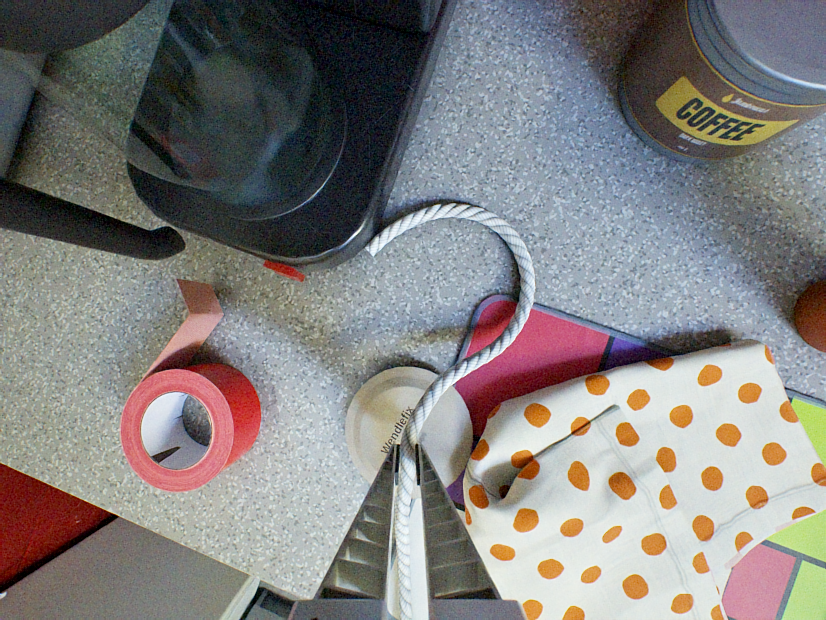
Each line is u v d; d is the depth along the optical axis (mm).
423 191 230
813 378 207
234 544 235
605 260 219
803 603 202
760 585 204
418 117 232
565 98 224
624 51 221
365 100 197
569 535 186
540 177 224
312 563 230
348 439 222
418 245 229
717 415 203
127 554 930
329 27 200
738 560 197
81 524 938
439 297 227
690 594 195
